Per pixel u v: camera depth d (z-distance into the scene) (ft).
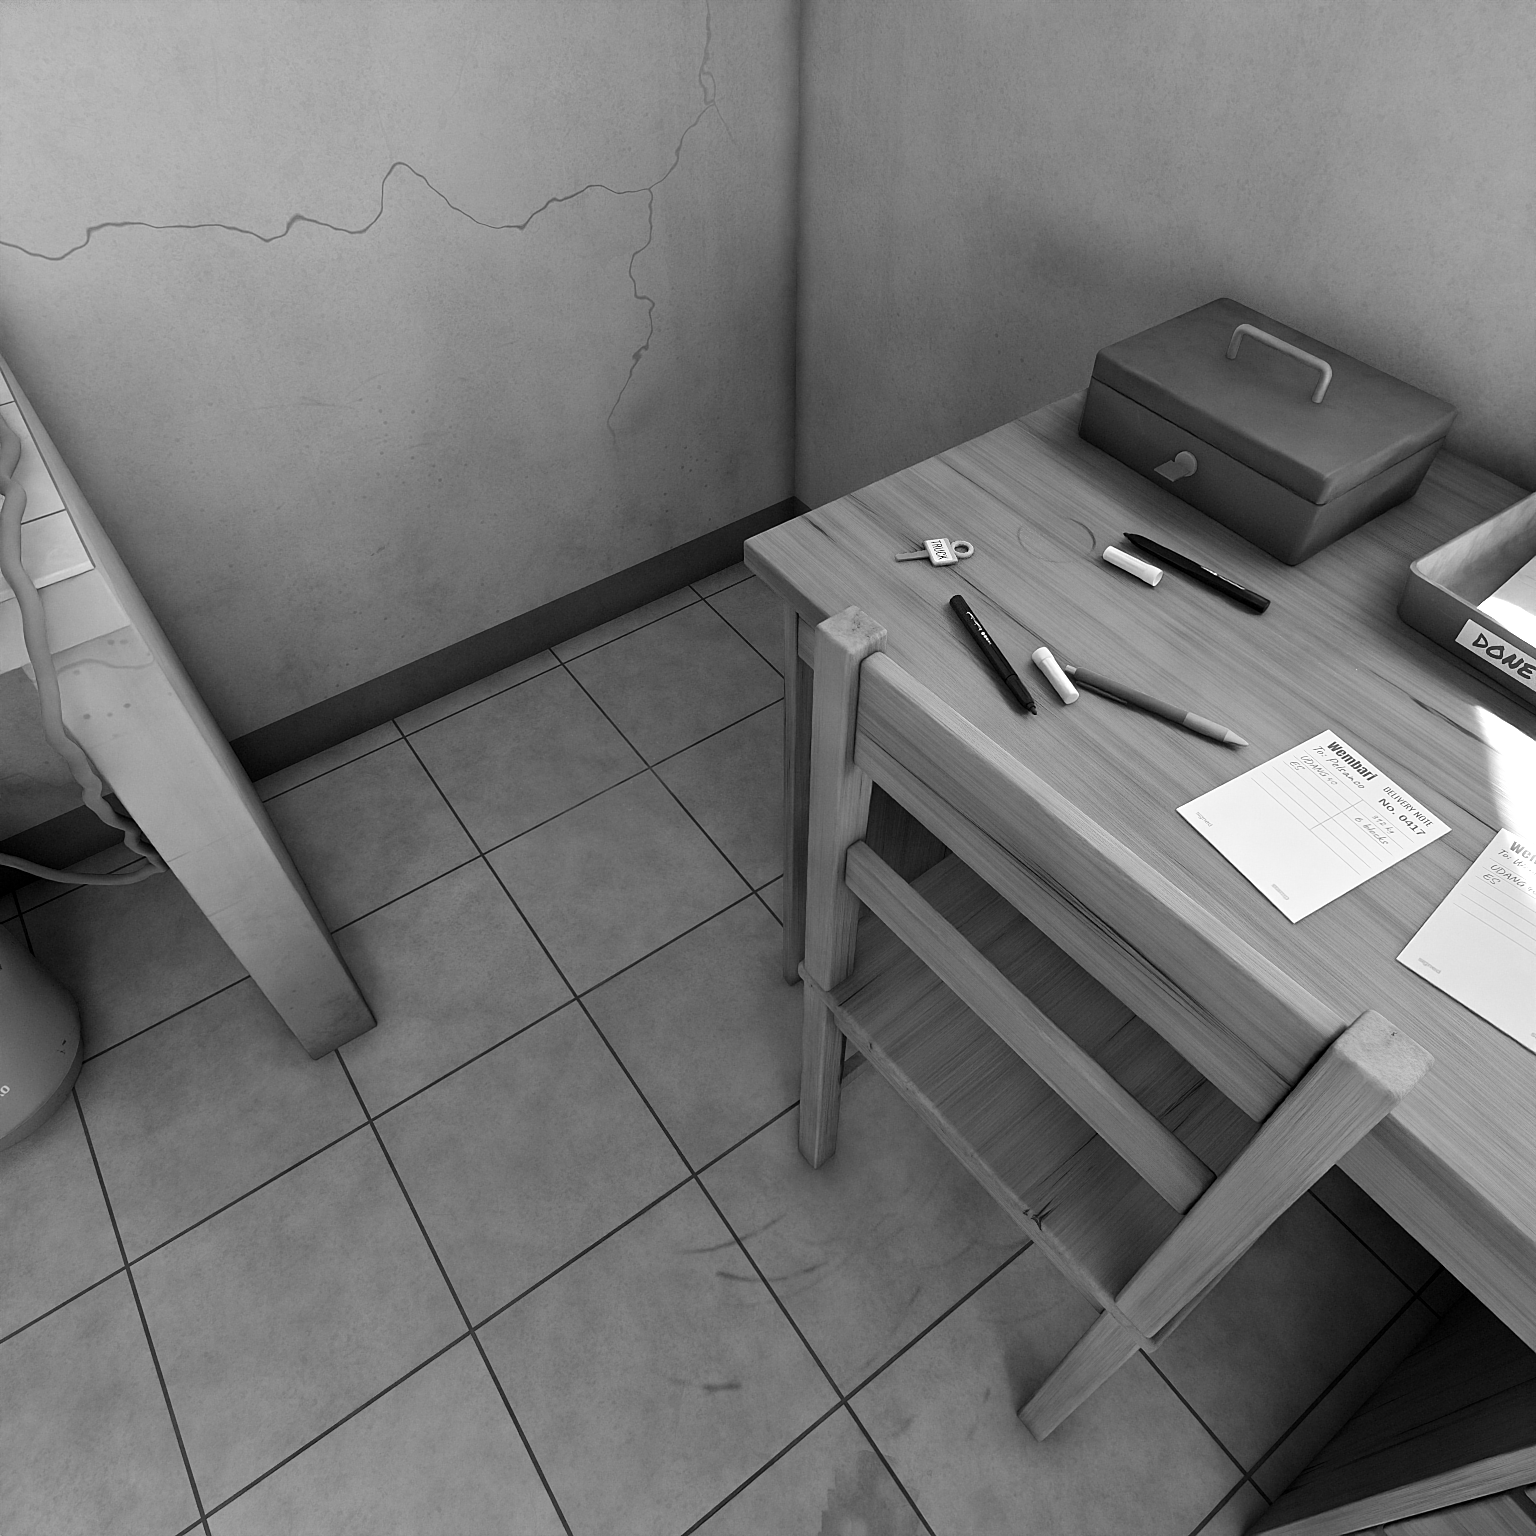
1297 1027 1.701
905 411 5.521
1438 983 2.125
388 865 5.377
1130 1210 2.830
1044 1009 3.211
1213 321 3.288
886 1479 3.690
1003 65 4.091
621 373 5.495
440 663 5.980
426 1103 4.572
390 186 4.304
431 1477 3.701
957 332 4.948
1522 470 3.225
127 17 3.518
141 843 3.743
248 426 4.561
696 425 5.998
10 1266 4.155
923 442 5.514
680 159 4.960
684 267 5.326
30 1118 4.445
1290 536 2.916
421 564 5.502
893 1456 3.734
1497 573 2.927
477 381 5.053
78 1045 4.693
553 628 6.317
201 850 3.615
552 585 6.106
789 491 6.775
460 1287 4.097
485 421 5.208
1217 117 3.504
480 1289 4.092
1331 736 2.553
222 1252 4.184
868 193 5.020
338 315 4.496
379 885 5.299
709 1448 3.752
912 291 5.073
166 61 3.647
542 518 5.772
